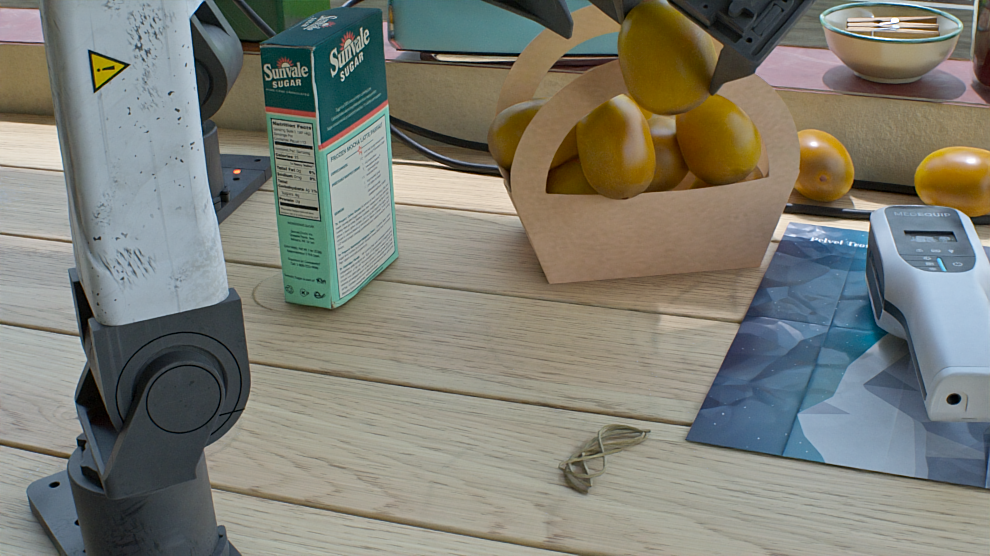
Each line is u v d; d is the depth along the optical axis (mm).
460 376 788
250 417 755
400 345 825
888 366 775
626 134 822
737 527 647
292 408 762
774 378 769
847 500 662
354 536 653
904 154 1015
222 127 1204
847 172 970
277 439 734
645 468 696
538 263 921
